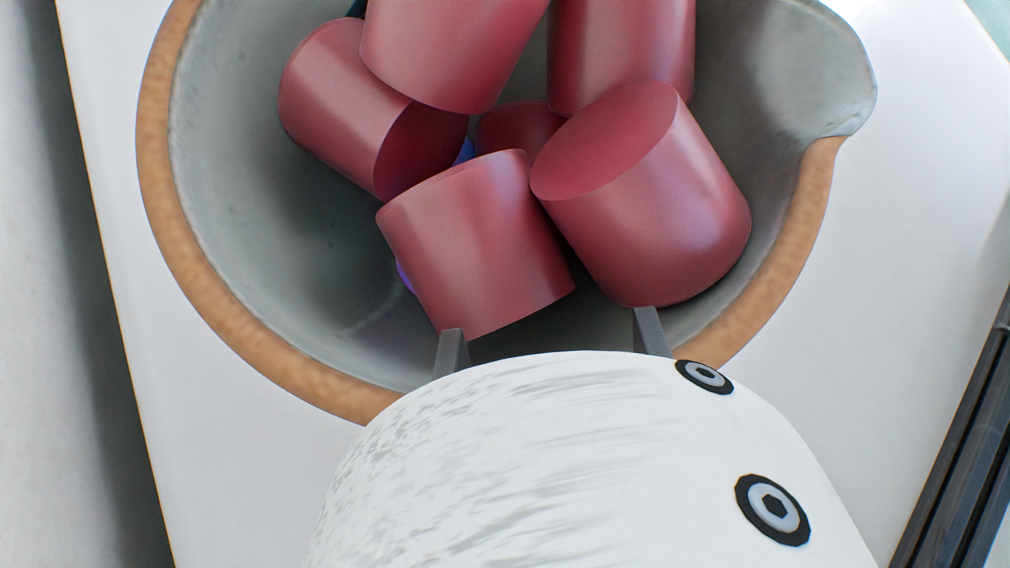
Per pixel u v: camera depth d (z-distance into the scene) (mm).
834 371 230
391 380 136
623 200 128
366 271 206
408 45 141
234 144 167
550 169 148
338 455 218
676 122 126
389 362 152
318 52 165
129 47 267
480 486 55
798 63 162
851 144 258
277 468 217
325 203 204
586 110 158
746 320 129
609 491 52
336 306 171
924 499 212
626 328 165
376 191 172
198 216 141
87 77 263
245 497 214
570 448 57
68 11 274
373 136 159
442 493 56
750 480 55
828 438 223
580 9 154
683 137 127
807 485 58
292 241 178
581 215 135
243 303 130
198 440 219
